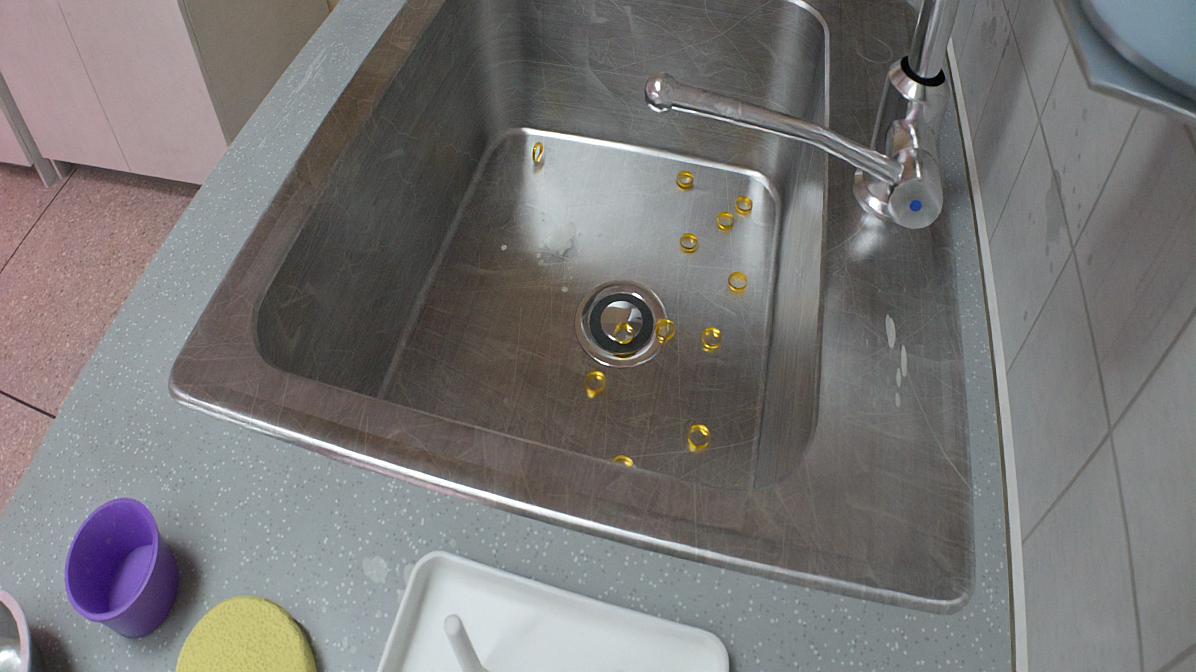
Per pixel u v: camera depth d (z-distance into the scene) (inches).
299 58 24.56
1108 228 11.99
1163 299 9.85
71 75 63.38
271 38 68.28
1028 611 12.99
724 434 24.26
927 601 13.49
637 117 31.39
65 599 13.46
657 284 27.93
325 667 13.04
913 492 14.90
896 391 16.35
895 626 13.39
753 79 28.81
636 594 13.94
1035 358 14.75
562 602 13.44
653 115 31.12
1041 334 14.59
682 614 13.70
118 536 13.71
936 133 17.76
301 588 13.92
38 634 12.95
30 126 70.93
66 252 70.36
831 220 19.46
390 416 16.12
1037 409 14.27
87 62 61.57
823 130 16.40
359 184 22.41
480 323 26.96
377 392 25.11
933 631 13.28
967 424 15.77
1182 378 9.06
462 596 13.76
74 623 13.18
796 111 28.24
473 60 29.66
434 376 25.66
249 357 17.06
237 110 65.21
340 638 13.38
